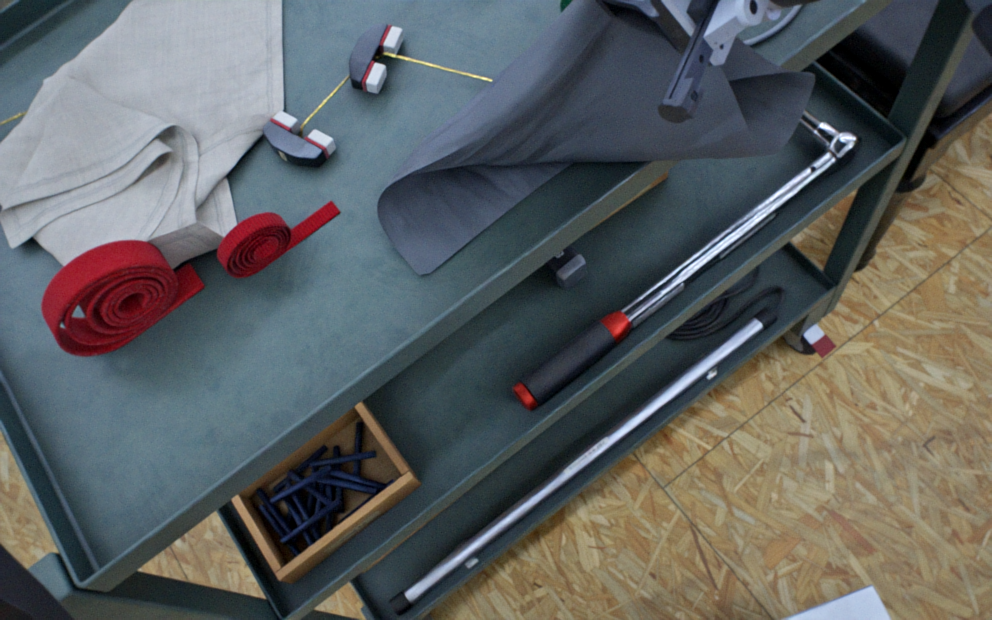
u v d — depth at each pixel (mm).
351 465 852
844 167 883
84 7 714
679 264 853
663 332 836
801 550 1271
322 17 666
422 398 870
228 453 547
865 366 1352
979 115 1079
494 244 569
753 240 871
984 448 1279
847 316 1386
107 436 566
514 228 571
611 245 896
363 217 594
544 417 816
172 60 673
